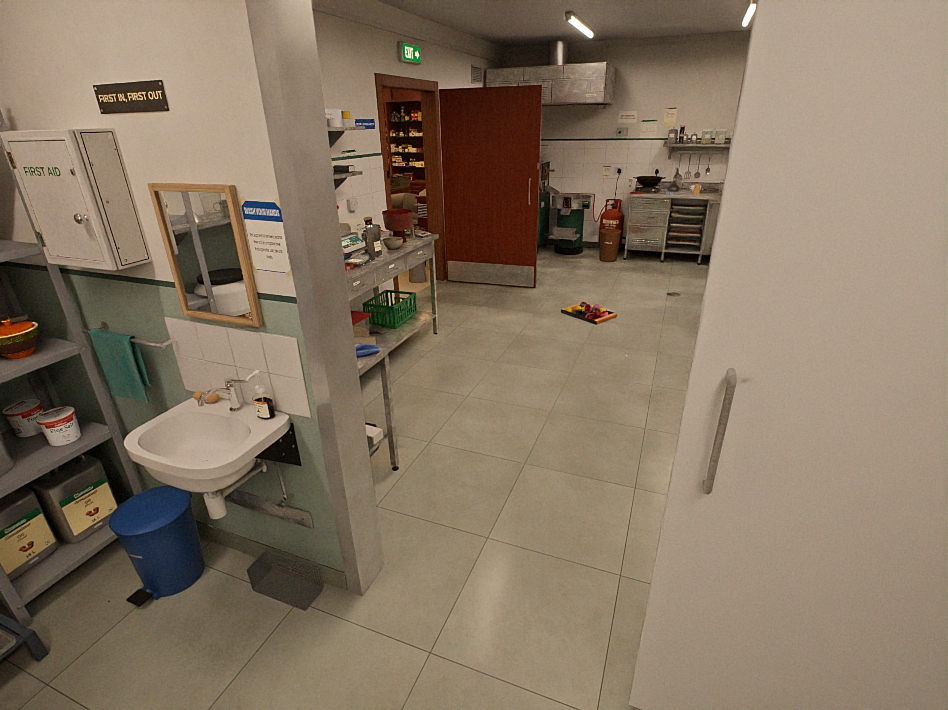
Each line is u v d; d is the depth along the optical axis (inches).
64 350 76.43
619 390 140.63
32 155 60.37
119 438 85.94
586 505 98.83
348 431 70.21
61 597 81.33
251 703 65.83
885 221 34.59
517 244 221.95
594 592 80.51
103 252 62.59
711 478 45.19
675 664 58.45
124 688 67.81
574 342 171.71
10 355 72.59
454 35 217.59
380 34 168.45
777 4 32.20
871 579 45.32
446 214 227.01
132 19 53.76
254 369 68.58
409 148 415.11
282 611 78.40
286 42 49.86
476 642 73.12
